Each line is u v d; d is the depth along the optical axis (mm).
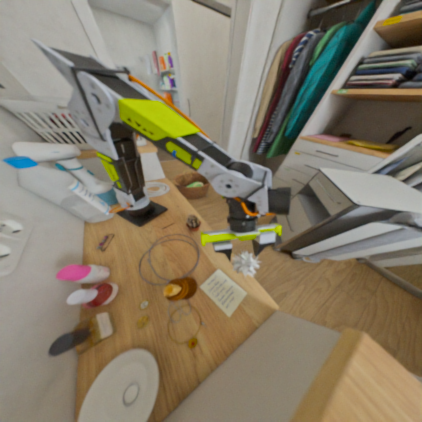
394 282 1016
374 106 962
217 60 1696
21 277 213
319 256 818
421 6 523
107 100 138
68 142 450
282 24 826
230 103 1154
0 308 175
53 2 486
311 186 822
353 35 719
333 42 709
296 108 990
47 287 240
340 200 583
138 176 323
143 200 446
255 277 971
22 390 156
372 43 664
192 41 1465
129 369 212
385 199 529
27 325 189
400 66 617
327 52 739
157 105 165
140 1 2005
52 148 323
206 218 1419
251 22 770
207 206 1581
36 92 616
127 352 217
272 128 1191
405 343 746
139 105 145
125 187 310
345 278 1014
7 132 354
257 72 1009
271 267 1040
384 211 512
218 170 171
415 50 572
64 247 321
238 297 307
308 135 1040
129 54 2776
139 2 2029
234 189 185
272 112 1200
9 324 174
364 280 1013
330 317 815
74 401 191
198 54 1569
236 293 313
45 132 405
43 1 477
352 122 1086
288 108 1100
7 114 392
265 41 881
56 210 364
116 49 2653
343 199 569
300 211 870
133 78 163
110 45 2584
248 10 743
